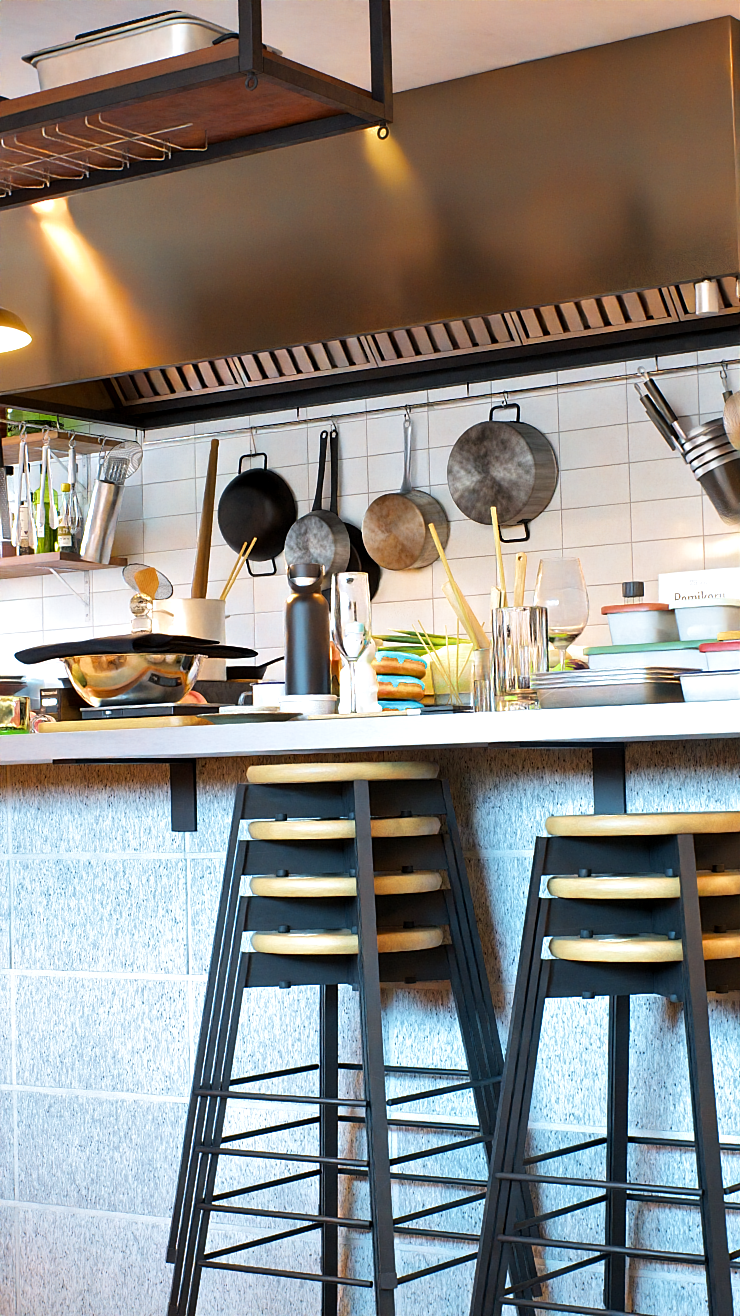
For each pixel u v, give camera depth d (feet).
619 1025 10.566
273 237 18.137
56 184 15.812
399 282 17.432
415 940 10.682
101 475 22.422
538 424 19.609
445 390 20.165
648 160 16.244
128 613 22.167
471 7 15.661
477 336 19.426
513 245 16.862
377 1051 10.284
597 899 10.031
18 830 13.265
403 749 11.567
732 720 9.510
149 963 12.668
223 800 12.410
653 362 18.996
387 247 17.506
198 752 11.123
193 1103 10.800
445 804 11.113
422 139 17.355
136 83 13.677
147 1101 12.645
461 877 11.092
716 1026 10.699
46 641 22.764
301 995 12.070
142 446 22.135
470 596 19.944
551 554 19.493
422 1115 11.616
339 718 10.736
